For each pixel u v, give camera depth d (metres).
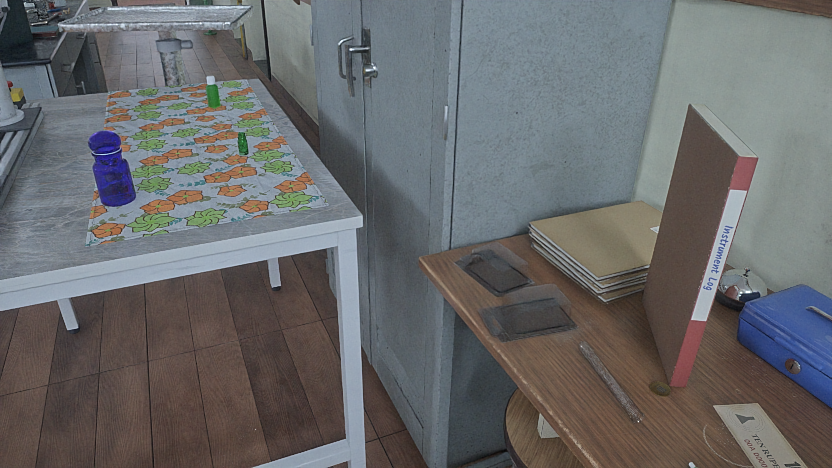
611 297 0.932
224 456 1.576
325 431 1.662
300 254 2.533
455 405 1.325
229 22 2.278
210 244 0.961
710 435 0.695
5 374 1.836
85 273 0.898
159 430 1.651
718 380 0.780
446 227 1.084
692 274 0.720
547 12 0.964
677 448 0.677
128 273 0.937
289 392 1.796
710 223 0.674
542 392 0.757
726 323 0.893
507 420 1.028
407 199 1.224
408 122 1.142
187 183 1.167
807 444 0.682
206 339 2.014
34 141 1.378
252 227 1.008
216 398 1.767
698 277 0.698
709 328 0.881
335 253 1.108
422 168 1.119
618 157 1.182
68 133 1.431
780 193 0.944
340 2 1.401
